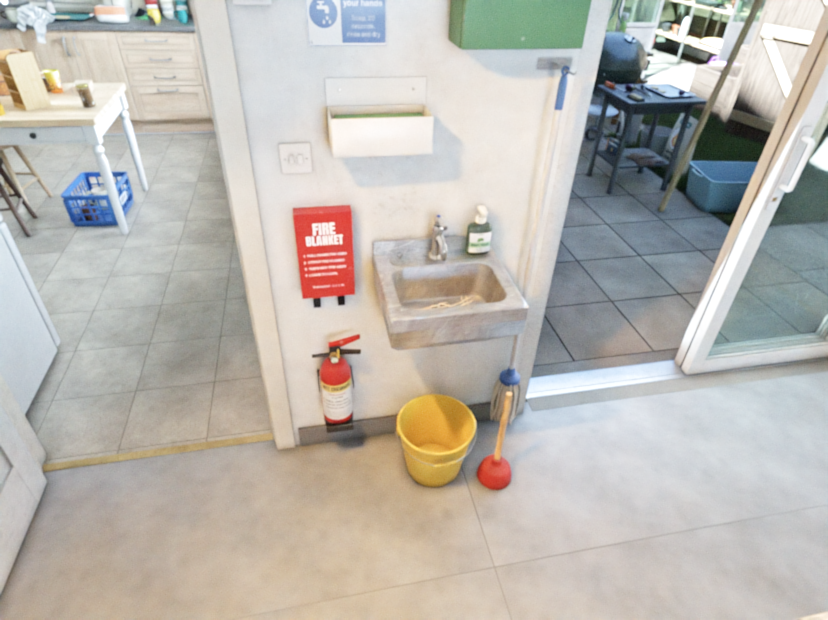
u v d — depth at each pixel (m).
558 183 1.741
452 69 1.462
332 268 1.692
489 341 2.086
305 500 1.995
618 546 1.897
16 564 1.775
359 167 1.568
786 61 4.935
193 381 2.468
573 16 1.323
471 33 1.296
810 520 2.013
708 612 1.731
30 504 1.892
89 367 2.518
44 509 1.934
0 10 4.380
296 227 1.585
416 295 1.745
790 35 4.839
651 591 1.776
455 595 1.740
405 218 1.697
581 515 1.989
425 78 1.458
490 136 1.597
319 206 1.610
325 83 1.412
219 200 3.974
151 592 1.716
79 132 3.118
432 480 2.021
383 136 1.409
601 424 2.350
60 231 3.518
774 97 5.095
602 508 2.016
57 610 1.666
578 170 4.705
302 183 1.560
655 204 4.195
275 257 1.681
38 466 2.029
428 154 1.589
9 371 2.149
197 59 4.701
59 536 1.855
